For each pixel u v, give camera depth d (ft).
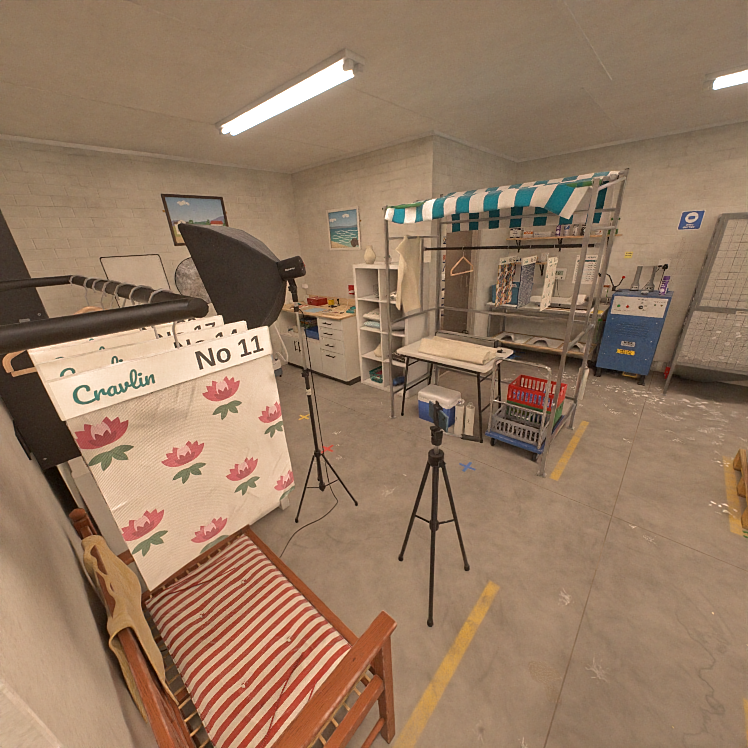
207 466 1.887
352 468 8.846
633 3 4.711
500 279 8.723
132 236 10.963
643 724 4.050
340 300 15.049
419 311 11.724
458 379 13.943
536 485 7.931
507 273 8.907
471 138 10.980
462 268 16.800
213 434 1.860
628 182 12.454
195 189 12.001
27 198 9.073
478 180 12.536
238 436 1.987
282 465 2.316
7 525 1.772
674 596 5.422
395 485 8.161
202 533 1.953
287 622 3.862
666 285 11.415
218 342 1.764
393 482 8.264
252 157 11.966
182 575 4.696
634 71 6.793
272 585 4.284
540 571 5.928
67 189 9.601
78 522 3.614
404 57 5.821
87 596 3.050
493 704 4.287
